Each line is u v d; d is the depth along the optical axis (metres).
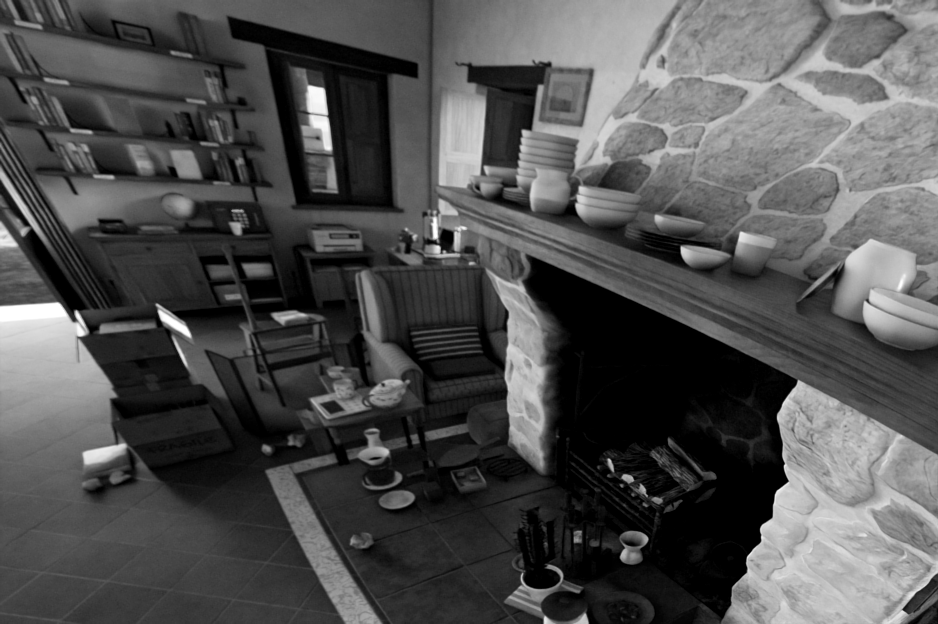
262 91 1.797
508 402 1.912
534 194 0.908
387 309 1.893
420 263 2.727
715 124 0.917
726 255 0.809
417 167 2.933
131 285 1.941
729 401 2.177
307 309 3.016
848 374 0.766
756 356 0.866
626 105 0.986
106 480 1.380
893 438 0.880
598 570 1.764
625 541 1.805
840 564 1.298
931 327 0.666
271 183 2.282
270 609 1.411
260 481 1.762
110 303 2.010
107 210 1.696
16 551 1.027
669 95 0.925
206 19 1.328
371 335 2.062
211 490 1.609
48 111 1.140
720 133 0.910
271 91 1.829
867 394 0.786
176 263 2.058
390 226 3.210
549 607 1.366
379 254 3.349
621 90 1.767
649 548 1.901
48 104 1.120
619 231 0.955
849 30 0.682
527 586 1.471
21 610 0.937
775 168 0.901
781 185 0.908
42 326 1.751
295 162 2.336
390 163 2.839
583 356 1.621
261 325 1.807
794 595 1.455
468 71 2.163
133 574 1.216
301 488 1.843
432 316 2.191
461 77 2.235
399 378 1.975
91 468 1.345
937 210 0.805
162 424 1.445
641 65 0.923
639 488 1.807
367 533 1.427
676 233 0.852
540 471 2.031
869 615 1.339
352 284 3.156
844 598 1.374
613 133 1.040
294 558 1.597
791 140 0.858
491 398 2.526
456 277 2.135
